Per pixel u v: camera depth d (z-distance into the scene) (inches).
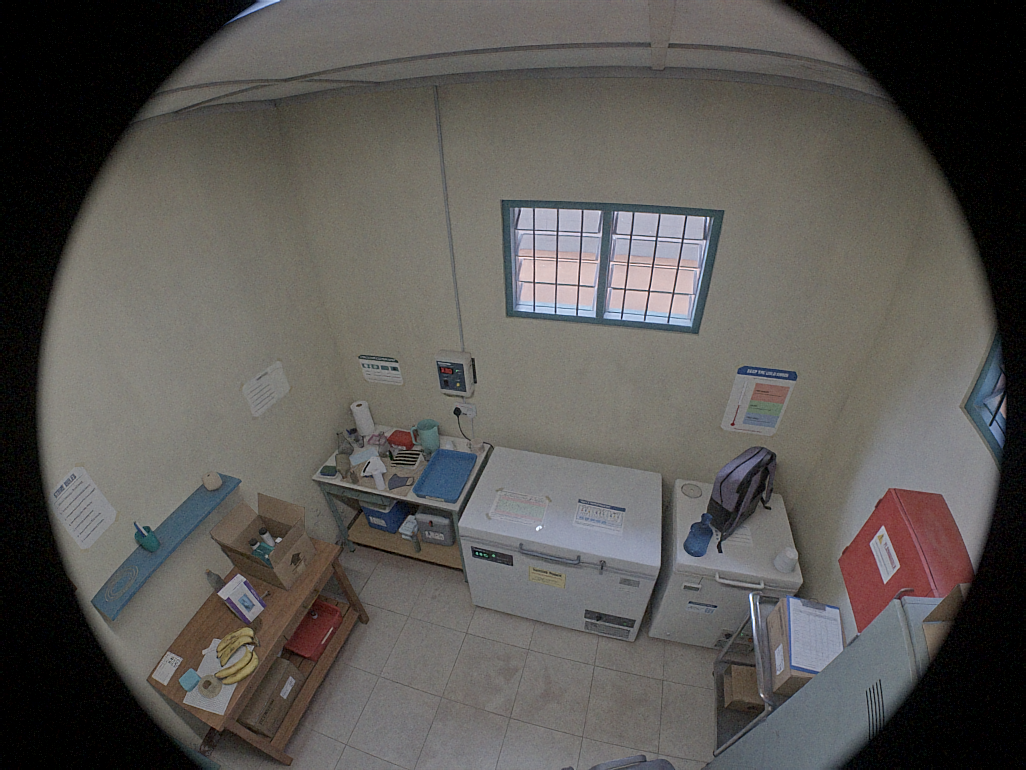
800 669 54.67
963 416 45.78
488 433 110.55
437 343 97.97
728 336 78.79
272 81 46.87
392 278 91.01
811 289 69.54
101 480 54.55
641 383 89.79
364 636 100.02
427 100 68.26
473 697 88.55
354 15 24.22
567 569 85.47
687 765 75.39
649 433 96.80
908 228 58.94
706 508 89.41
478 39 36.95
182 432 68.25
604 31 33.83
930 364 54.21
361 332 102.11
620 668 92.87
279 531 84.98
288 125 76.29
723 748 69.62
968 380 45.28
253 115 70.20
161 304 61.25
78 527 50.52
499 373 98.23
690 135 61.63
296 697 82.59
